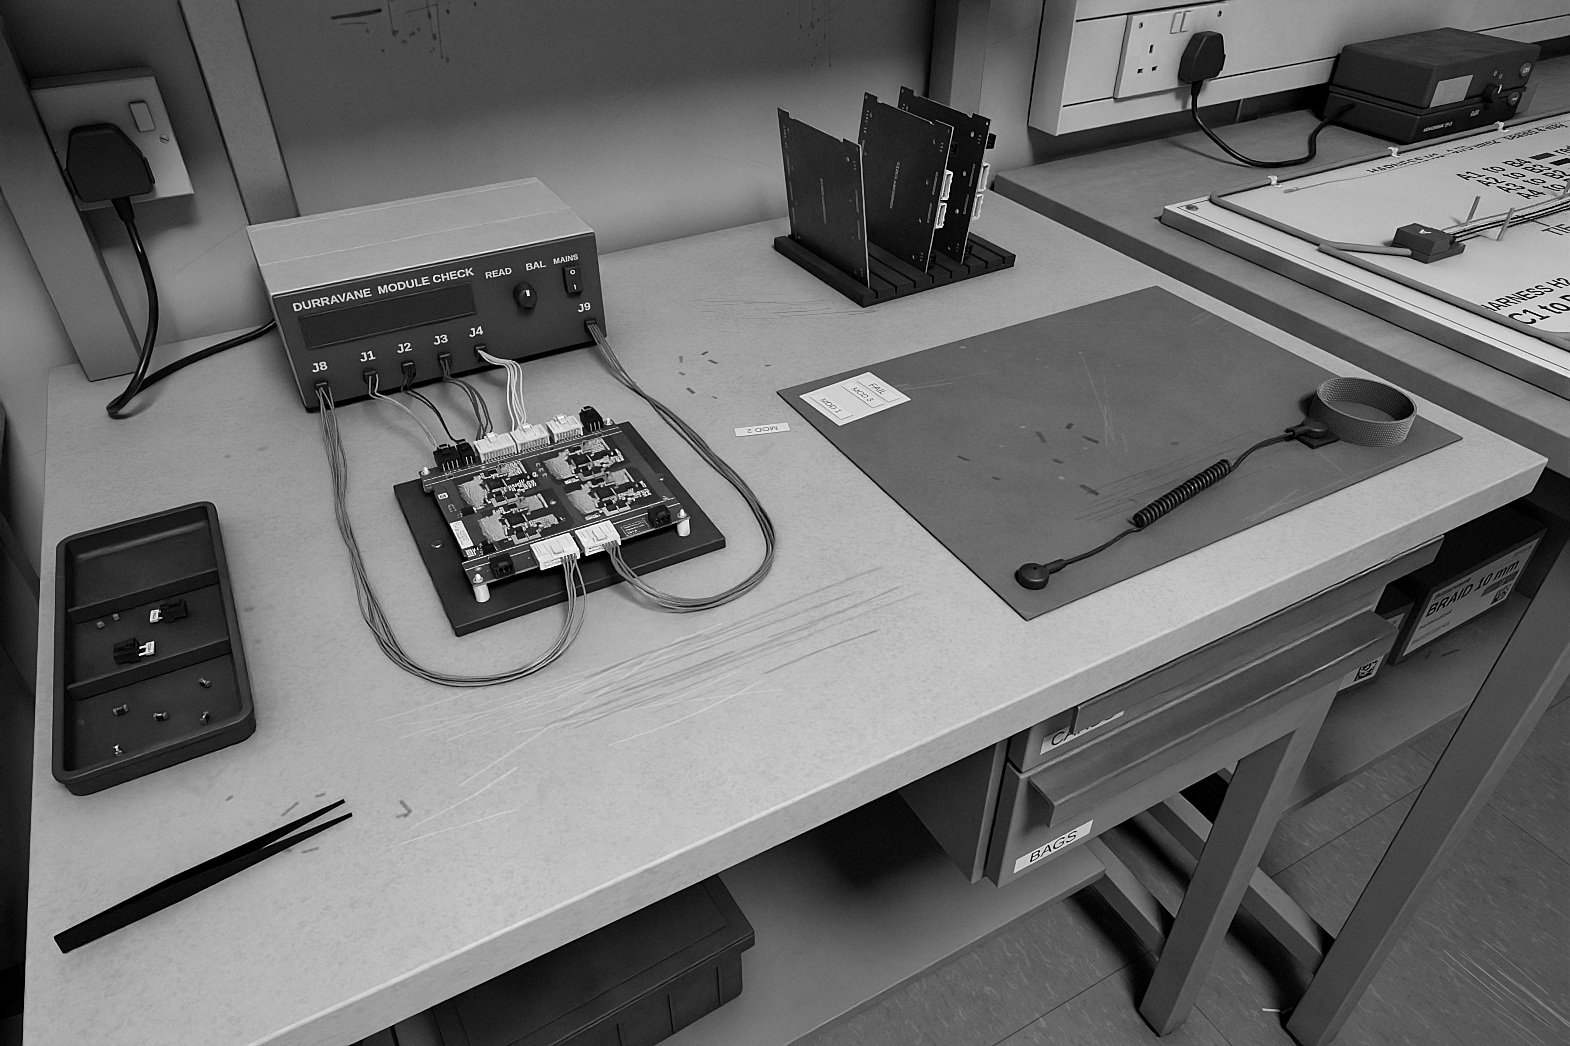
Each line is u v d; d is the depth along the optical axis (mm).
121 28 761
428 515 665
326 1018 415
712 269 993
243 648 579
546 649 577
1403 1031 1254
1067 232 1062
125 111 752
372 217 833
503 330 812
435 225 819
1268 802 972
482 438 703
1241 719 715
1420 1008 1277
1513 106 1330
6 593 854
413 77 872
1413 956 1331
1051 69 1150
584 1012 968
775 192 1099
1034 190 1162
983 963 1327
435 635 587
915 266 965
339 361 763
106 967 428
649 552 633
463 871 464
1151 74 1182
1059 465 717
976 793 702
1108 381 810
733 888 1213
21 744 1020
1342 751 1282
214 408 790
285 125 845
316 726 533
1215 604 604
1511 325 840
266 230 812
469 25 872
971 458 725
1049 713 570
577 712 540
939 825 768
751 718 535
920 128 919
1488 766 911
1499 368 823
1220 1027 1260
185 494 699
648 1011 1020
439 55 873
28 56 744
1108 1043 1245
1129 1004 1283
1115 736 690
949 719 534
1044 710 565
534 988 985
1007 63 1154
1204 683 717
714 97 1010
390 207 851
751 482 706
